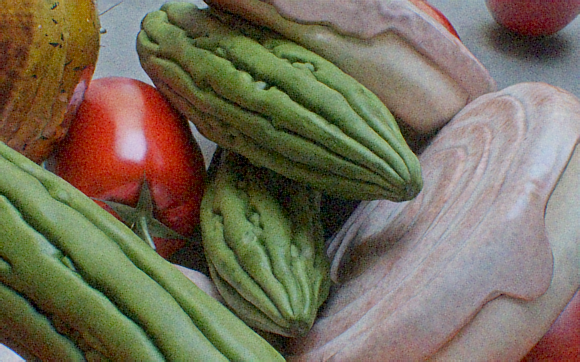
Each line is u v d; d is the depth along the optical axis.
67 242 0.291
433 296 0.323
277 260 0.361
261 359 0.269
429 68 0.400
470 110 0.397
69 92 0.409
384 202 0.395
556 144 0.337
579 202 0.333
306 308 0.349
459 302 0.321
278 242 0.366
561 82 0.569
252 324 0.369
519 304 0.322
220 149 0.444
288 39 0.406
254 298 0.357
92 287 0.285
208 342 0.270
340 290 0.368
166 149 0.421
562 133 0.341
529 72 0.574
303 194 0.401
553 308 0.326
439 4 0.620
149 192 0.416
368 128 0.357
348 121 0.359
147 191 0.415
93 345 0.279
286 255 0.362
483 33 0.600
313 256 0.368
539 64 0.581
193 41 0.430
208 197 0.415
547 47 0.594
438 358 0.324
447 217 0.344
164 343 0.270
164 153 0.420
